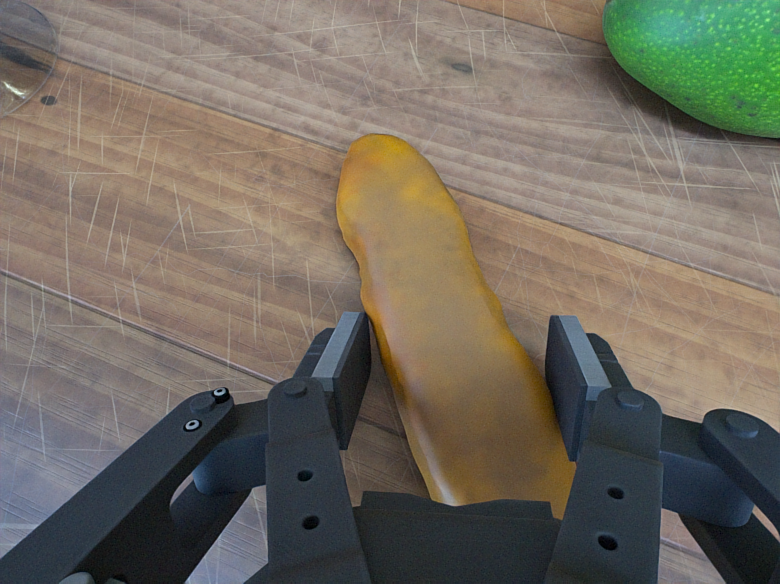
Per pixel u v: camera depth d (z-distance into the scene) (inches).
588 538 2.42
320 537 2.48
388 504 2.99
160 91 7.51
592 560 2.31
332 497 2.72
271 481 2.84
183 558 3.43
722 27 5.43
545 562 2.56
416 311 5.12
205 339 6.11
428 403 4.80
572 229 6.64
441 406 4.77
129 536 2.93
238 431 3.86
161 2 8.19
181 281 6.39
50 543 2.73
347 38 7.88
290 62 7.71
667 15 5.71
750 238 6.58
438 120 7.30
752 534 3.47
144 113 7.36
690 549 5.26
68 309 6.26
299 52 7.78
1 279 6.41
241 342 6.09
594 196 6.82
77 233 6.65
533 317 6.20
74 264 6.48
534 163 7.02
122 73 7.64
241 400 5.84
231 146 7.14
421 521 2.82
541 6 8.12
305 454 3.04
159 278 6.41
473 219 6.70
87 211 6.77
